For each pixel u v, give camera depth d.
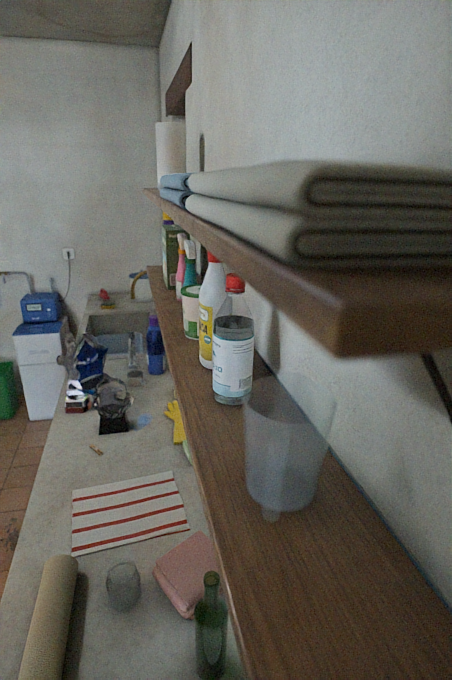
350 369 0.552
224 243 0.302
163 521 1.105
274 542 0.457
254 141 0.879
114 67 2.669
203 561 0.907
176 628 0.838
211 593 0.668
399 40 0.403
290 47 0.659
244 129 0.944
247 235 0.249
